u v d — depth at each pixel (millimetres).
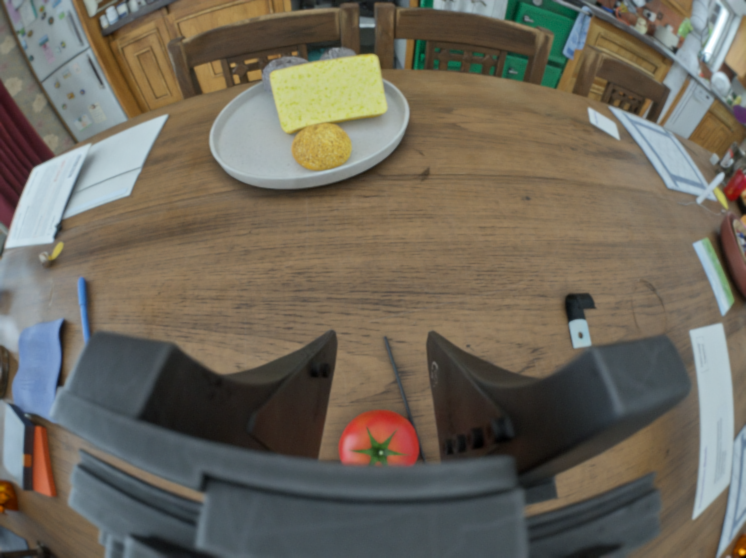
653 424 207
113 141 418
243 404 52
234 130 385
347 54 348
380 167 354
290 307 276
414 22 430
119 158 388
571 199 341
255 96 422
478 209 328
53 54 632
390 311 275
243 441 50
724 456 111
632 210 341
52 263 301
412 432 194
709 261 303
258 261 298
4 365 208
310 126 331
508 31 429
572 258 301
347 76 333
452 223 318
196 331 264
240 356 255
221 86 1382
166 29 948
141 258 301
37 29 423
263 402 61
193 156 377
